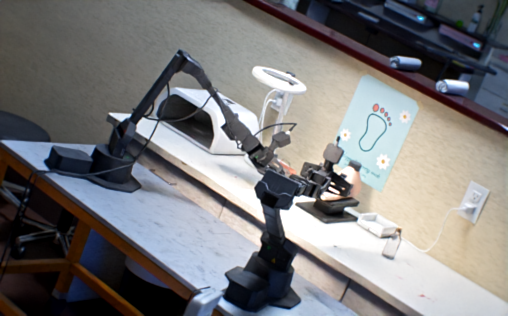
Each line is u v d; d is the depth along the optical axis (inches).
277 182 119.77
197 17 177.54
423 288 141.38
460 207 152.05
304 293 134.97
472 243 151.22
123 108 185.91
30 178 139.67
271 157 151.98
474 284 150.21
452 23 328.22
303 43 166.49
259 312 125.05
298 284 136.91
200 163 155.04
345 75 162.45
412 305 134.42
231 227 150.15
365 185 160.43
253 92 171.41
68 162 141.83
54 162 141.86
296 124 152.92
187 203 148.89
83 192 138.90
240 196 148.31
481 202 150.37
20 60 199.43
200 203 153.08
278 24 169.00
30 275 173.50
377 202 159.32
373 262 143.51
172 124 165.72
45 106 195.88
